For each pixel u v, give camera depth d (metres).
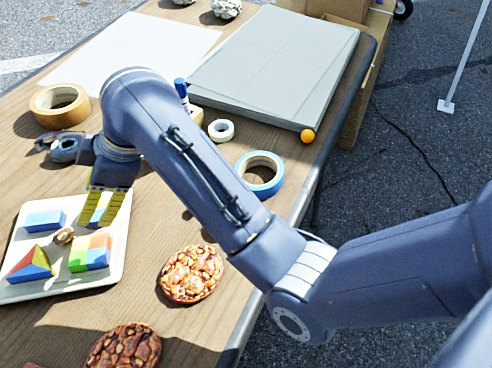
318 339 0.510
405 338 1.344
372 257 0.423
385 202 1.733
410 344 1.332
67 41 2.219
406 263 0.385
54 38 2.222
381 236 0.443
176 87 0.844
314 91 1.051
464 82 2.463
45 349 0.592
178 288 0.664
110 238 0.707
